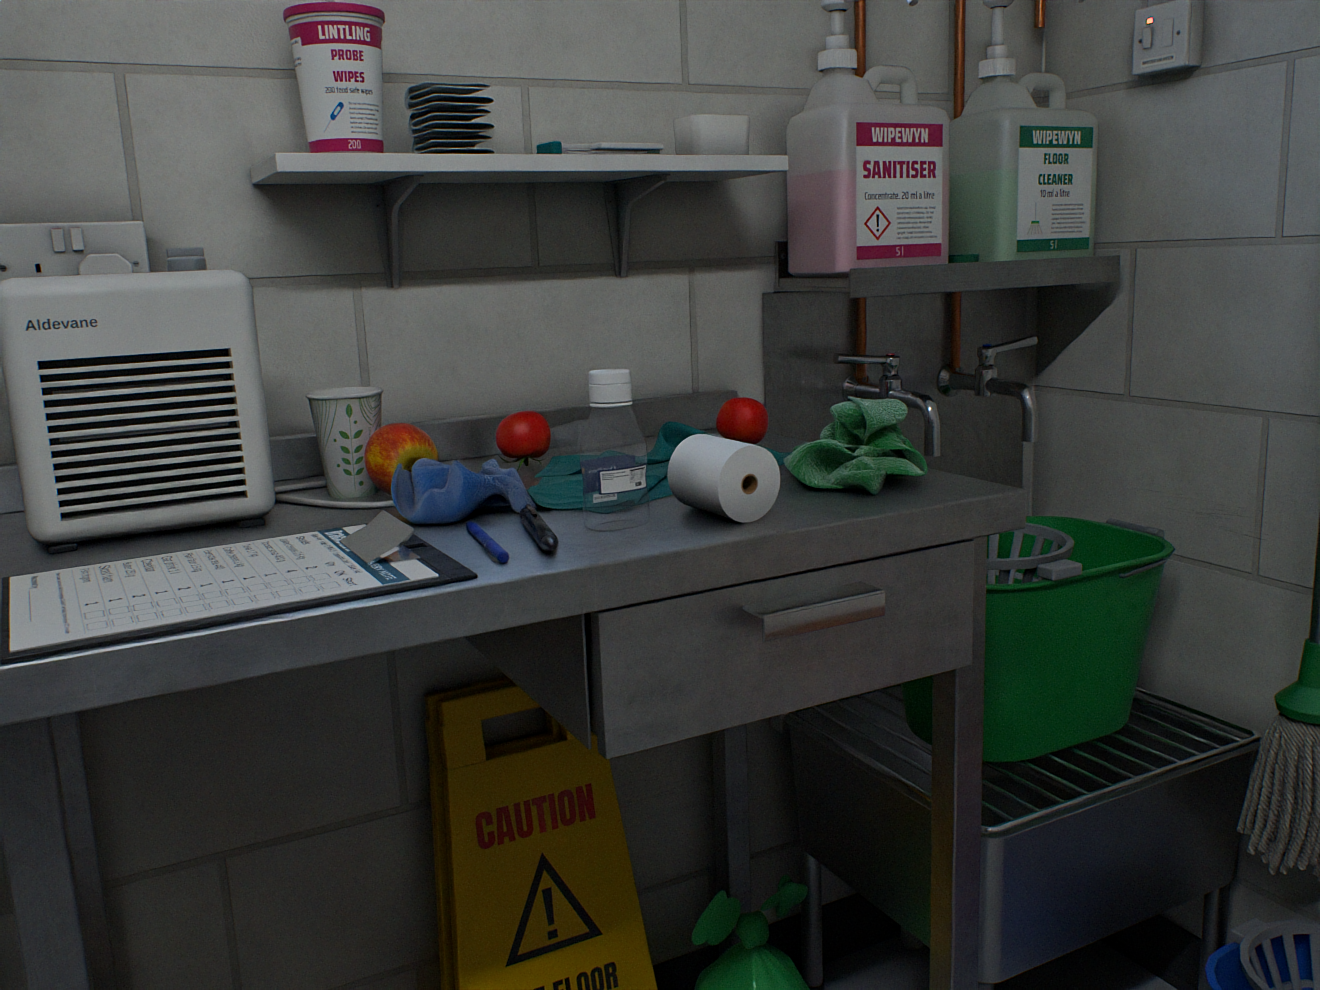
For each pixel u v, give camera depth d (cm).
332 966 145.0
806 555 99.2
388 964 148.6
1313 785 137.4
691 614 95.6
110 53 117.2
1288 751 139.0
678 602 94.8
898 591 105.8
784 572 98.4
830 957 184.1
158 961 134.7
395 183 127.3
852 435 118.0
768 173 140.9
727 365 157.7
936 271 147.6
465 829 141.8
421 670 144.1
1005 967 137.7
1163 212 159.6
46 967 77.9
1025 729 145.4
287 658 79.5
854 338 166.3
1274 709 154.1
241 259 126.3
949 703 115.2
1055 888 138.8
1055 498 184.3
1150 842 145.9
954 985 120.9
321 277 130.5
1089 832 139.5
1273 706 154.2
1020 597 138.4
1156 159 159.5
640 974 151.8
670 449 130.0
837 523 100.3
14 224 112.3
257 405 105.0
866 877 155.4
